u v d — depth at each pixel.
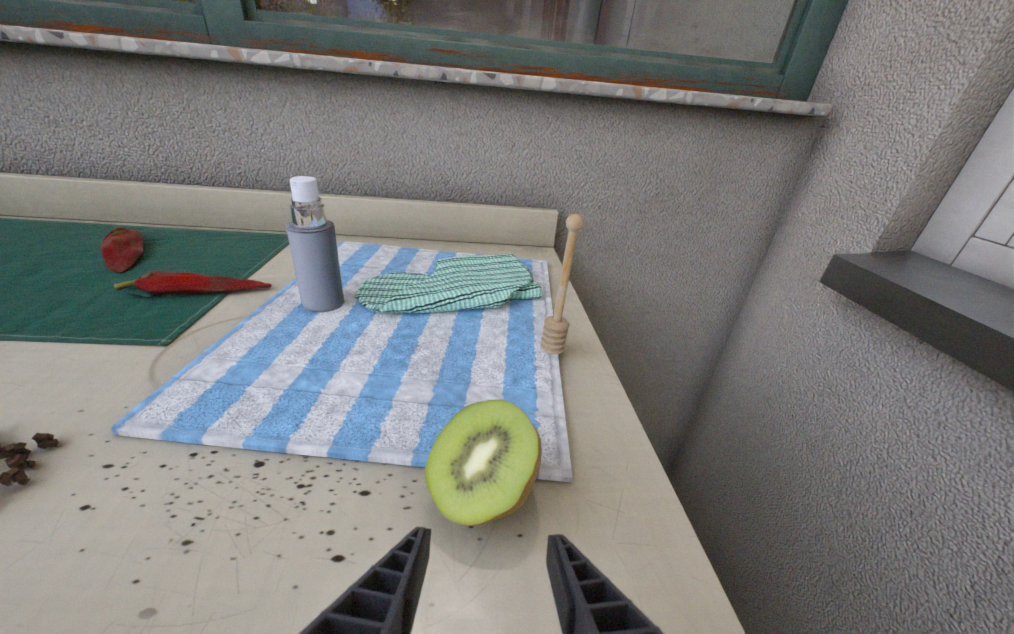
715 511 0.705
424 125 0.494
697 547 0.194
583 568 0.112
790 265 0.563
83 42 0.407
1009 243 0.371
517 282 0.391
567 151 0.519
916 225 0.438
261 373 0.271
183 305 0.346
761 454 0.603
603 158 0.526
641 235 0.584
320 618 0.082
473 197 0.543
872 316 0.447
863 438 0.452
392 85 0.471
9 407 0.235
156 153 0.494
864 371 0.453
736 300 0.650
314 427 0.234
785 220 0.575
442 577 0.173
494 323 0.355
